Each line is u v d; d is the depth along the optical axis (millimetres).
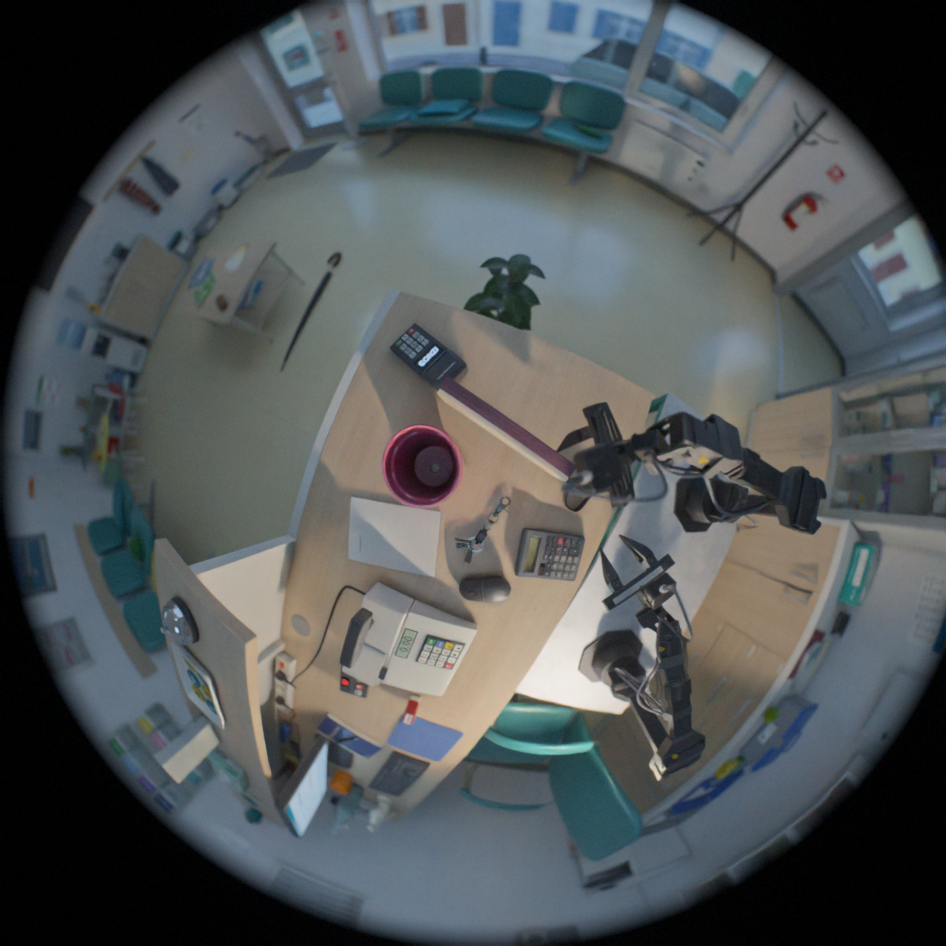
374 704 555
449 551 574
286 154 1460
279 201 1409
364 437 581
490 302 889
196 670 194
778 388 1362
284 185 1422
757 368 1364
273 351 1348
